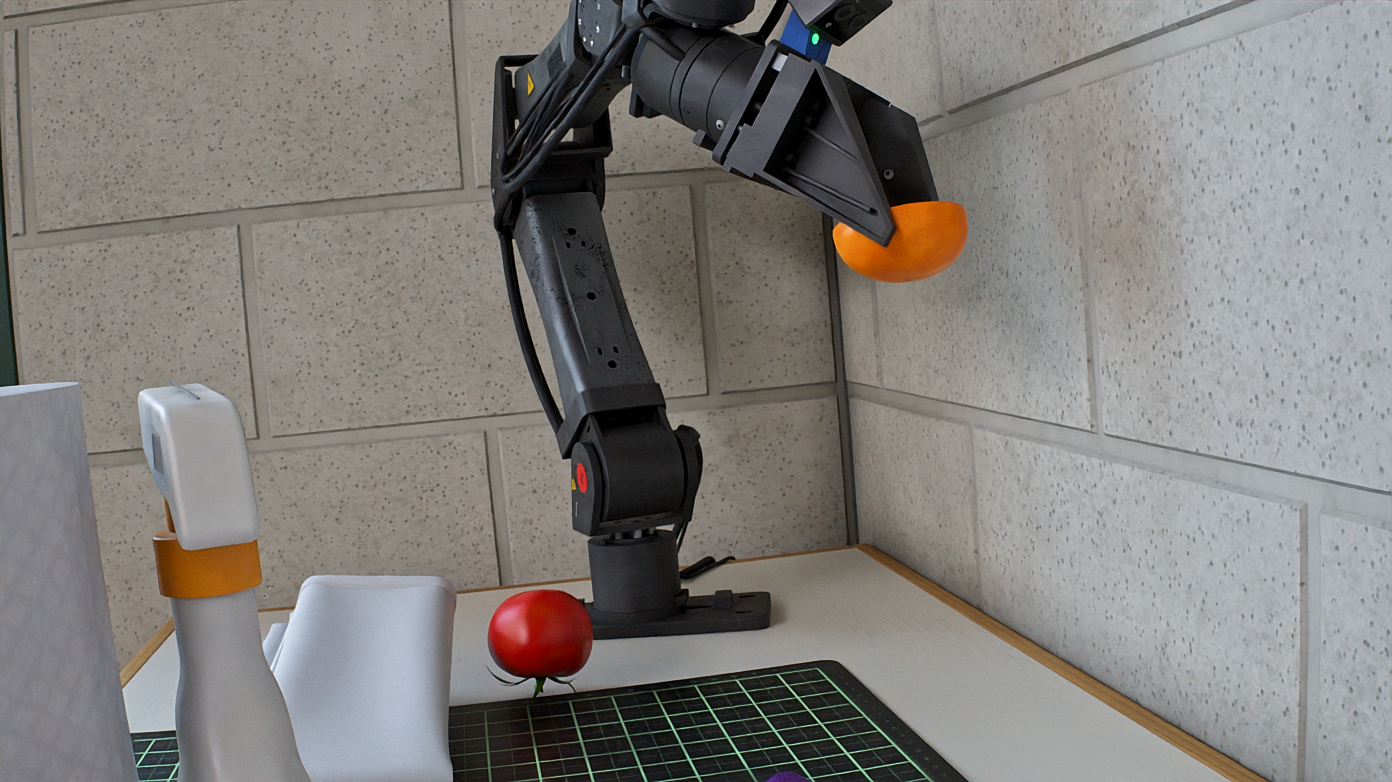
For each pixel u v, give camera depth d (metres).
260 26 1.128
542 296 0.992
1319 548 0.517
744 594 0.988
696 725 0.717
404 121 1.154
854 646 0.856
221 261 1.133
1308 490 0.523
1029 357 0.803
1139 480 0.672
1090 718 0.667
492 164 1.069
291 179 1.140
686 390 1.207
